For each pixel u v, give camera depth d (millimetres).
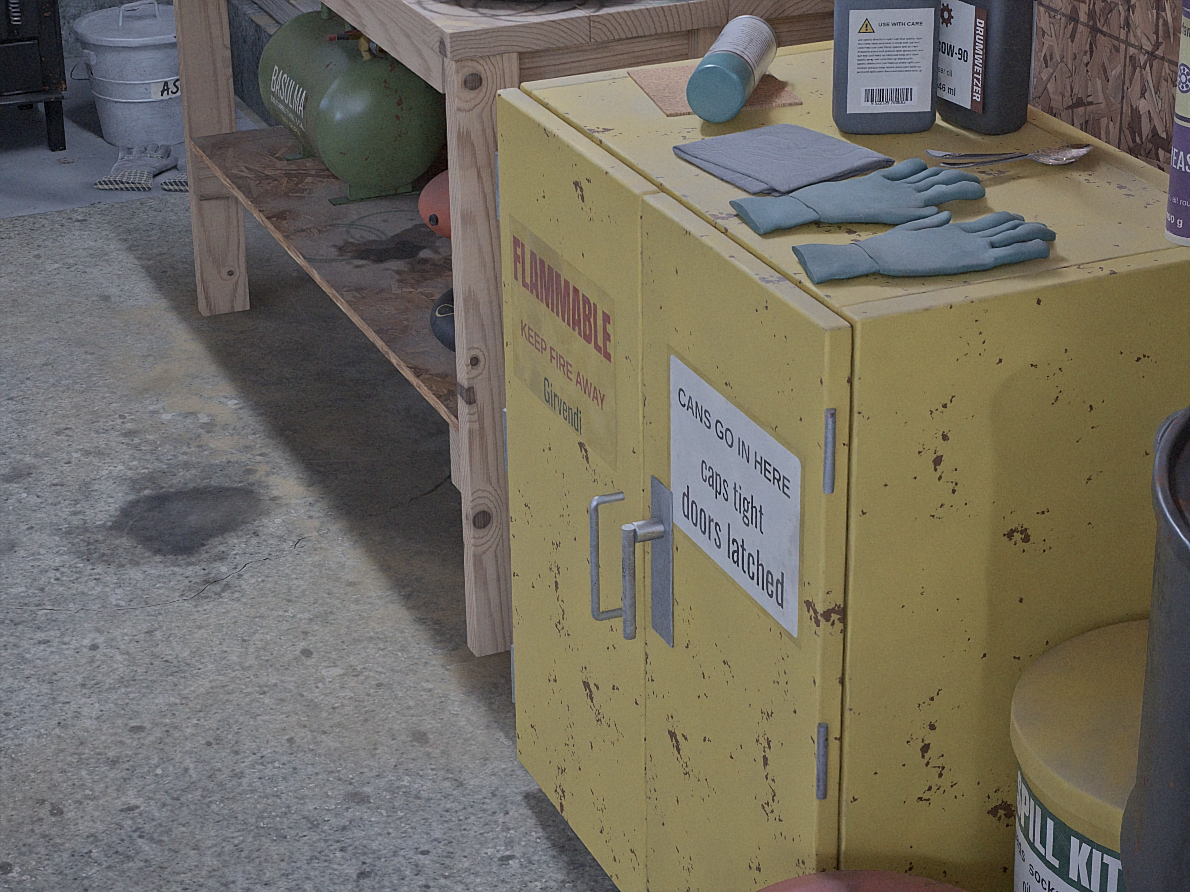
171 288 4942
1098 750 2279
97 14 5759
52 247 5158
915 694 2462
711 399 2524
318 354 4632
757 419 2432
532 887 3106
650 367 2655
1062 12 2996
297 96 4313
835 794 2470
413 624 3709
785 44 3488
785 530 2418
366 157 4228
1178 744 1686
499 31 3242
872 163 2640
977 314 2323
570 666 3043
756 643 2528
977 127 2737
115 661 3624
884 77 2712
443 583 3823
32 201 5408
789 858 2546
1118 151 2687
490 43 3243
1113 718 2327
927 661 2452
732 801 2655
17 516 4050
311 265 4059
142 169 5520
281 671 3591
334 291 3957
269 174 4467
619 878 3015
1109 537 2484
